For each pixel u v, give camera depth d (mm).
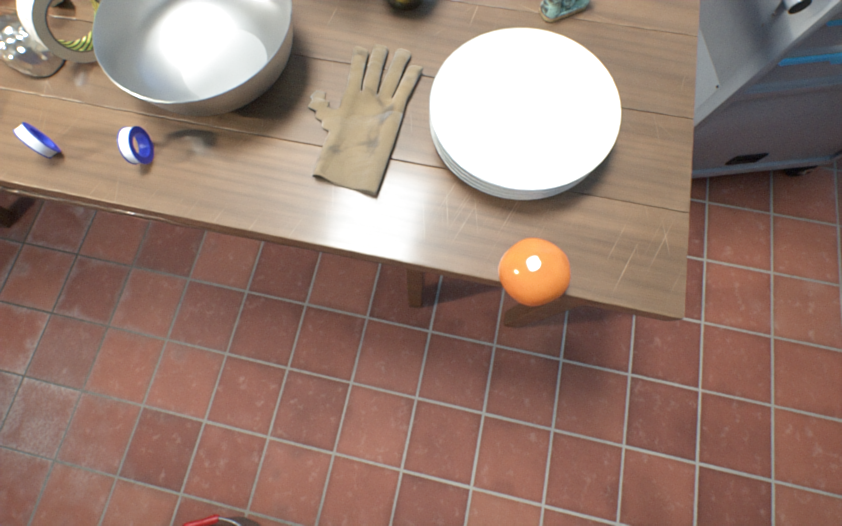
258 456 1156
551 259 437
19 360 1251
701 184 1321
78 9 641
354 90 570
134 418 1195
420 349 1217
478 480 1120
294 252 1310
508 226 523
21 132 529
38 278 1317
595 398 1165
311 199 542
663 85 569
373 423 1168
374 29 611
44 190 569
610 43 590
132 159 535
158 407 1200
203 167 560
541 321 1226
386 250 520
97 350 1251
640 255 507
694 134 992
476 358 1205
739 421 1136
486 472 1125
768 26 725
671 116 556
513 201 532
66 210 1377
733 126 972
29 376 1238
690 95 563
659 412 1149
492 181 481
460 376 1193
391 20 614
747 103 878
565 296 505
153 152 568
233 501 1128
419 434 1156
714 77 860
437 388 1187
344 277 1283
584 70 523
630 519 1084
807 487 1089
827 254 1248
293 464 1147
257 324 1254
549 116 521
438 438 1152
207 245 1327
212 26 613
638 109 561
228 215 541
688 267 1253
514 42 538
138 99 593
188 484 1143
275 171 555
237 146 567
